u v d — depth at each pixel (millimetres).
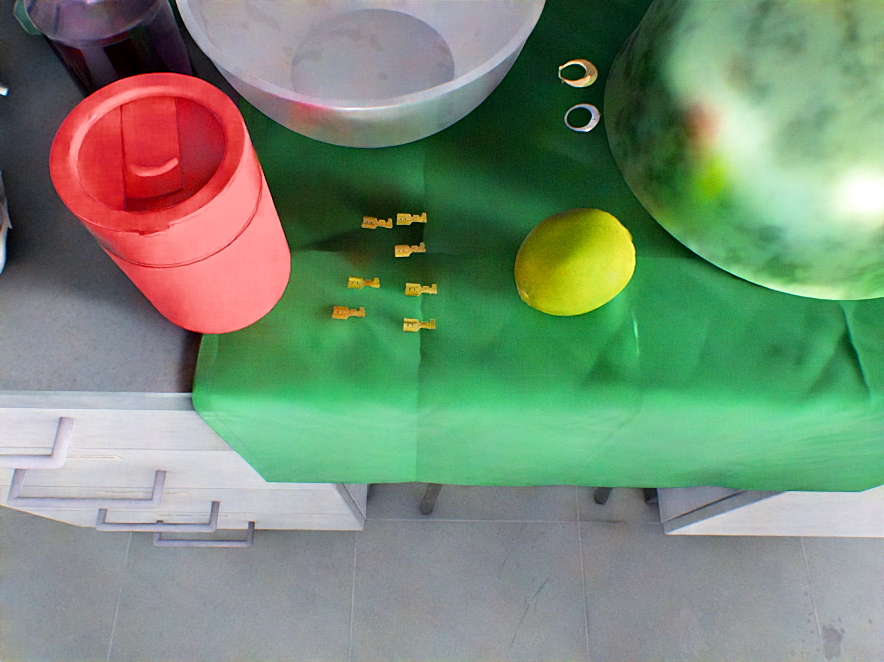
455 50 466
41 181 426
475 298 398
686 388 375
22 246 407
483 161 436
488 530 1216
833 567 1201
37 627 1141
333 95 446
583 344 386
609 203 423
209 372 375
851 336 392
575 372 377
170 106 303
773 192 354
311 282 400
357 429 414
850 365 384
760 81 340
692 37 365
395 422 400
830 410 378
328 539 1205
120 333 386
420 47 463
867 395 376
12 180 426
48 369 377
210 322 360
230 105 299
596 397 374
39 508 931
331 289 398
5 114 446
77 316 390
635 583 1185
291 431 419
